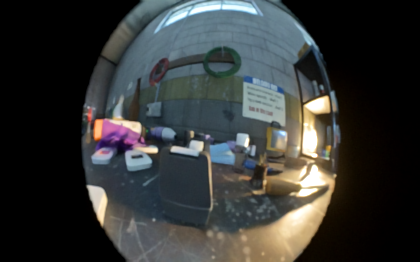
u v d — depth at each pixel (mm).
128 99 874
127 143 191
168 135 414
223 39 555
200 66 604
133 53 996
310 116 384
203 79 602
